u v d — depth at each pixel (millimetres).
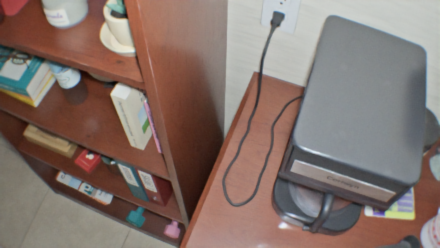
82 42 560
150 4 399
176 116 628
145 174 919
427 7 542
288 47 753
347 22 529
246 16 724
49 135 1186
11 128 1141
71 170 1168
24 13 603
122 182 1154
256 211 677
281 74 831
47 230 1480
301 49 744
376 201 479
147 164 822
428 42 599
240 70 872
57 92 919
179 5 481
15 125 1160
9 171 1615
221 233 654
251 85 825
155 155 834
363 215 673
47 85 914
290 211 636
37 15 598
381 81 473
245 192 696
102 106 899
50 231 1479
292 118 782
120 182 1153
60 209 1534
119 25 497
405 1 553
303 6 652
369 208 680
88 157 1172
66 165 1177
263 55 653
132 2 373
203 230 656
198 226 660
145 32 412
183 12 504
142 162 824
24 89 839
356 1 597
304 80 818
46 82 913
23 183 1588
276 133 762
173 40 504
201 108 776
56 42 561
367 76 476
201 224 662
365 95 460
